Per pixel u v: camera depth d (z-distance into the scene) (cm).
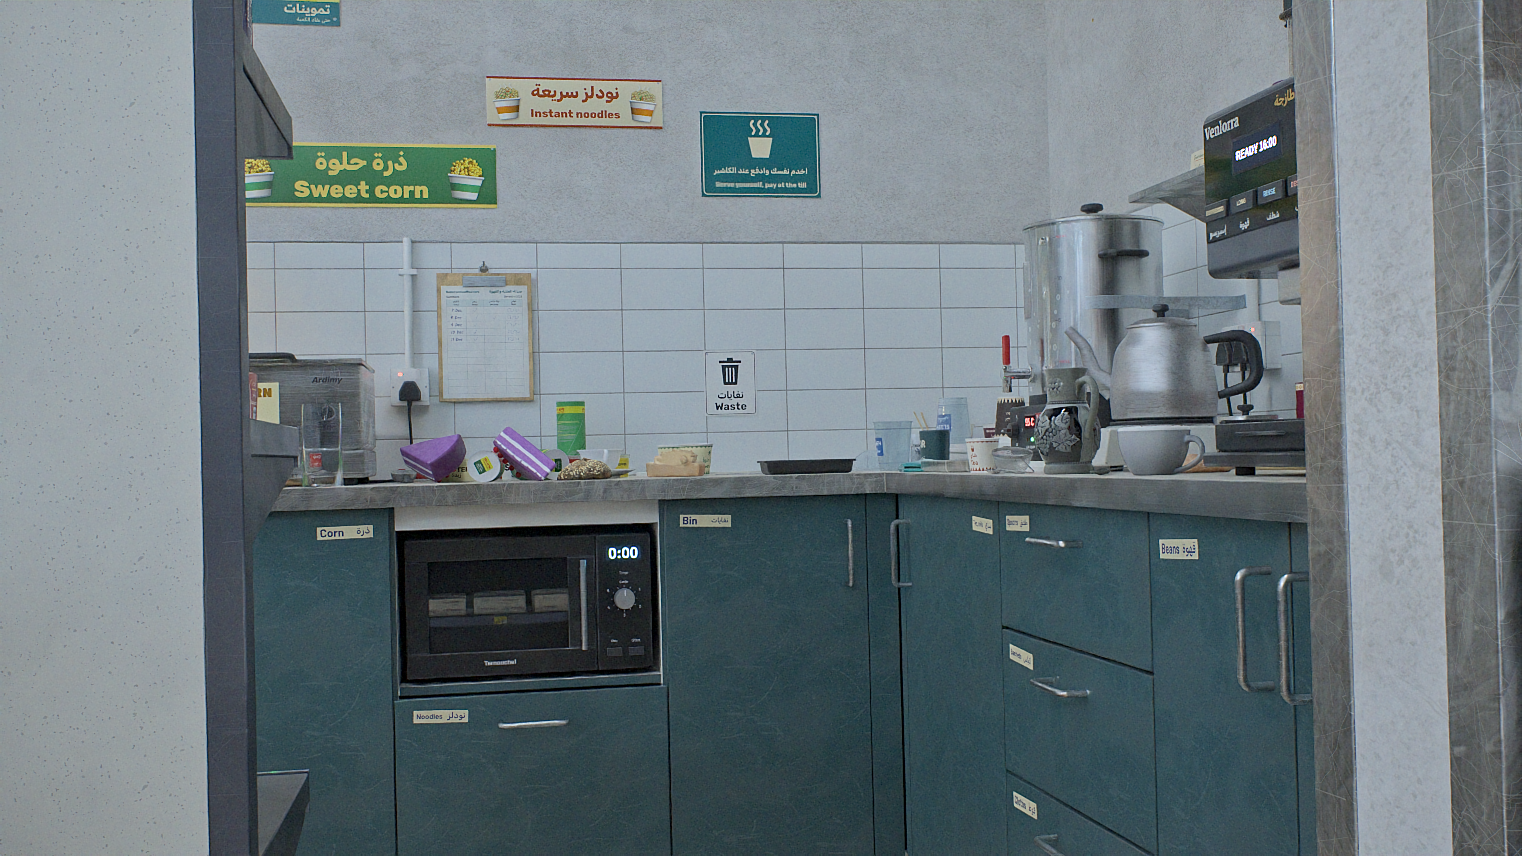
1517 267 52.4
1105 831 213.2
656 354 365.8
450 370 355.4
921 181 379.8
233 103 114.6
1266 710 168.5
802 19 374.8
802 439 372.2
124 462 112.7
